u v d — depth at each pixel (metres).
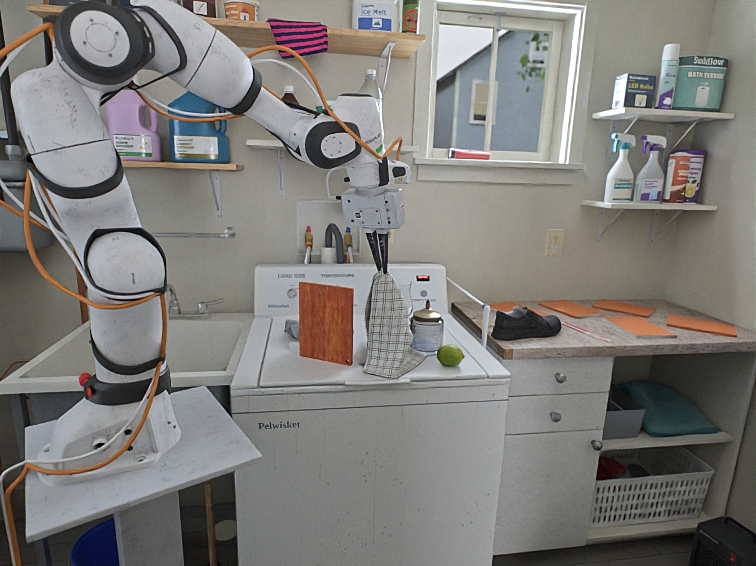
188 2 1.419
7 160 1.613
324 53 1.690
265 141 1.521
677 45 1.716
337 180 1.799
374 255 1.100
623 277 2.089
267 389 1.096
